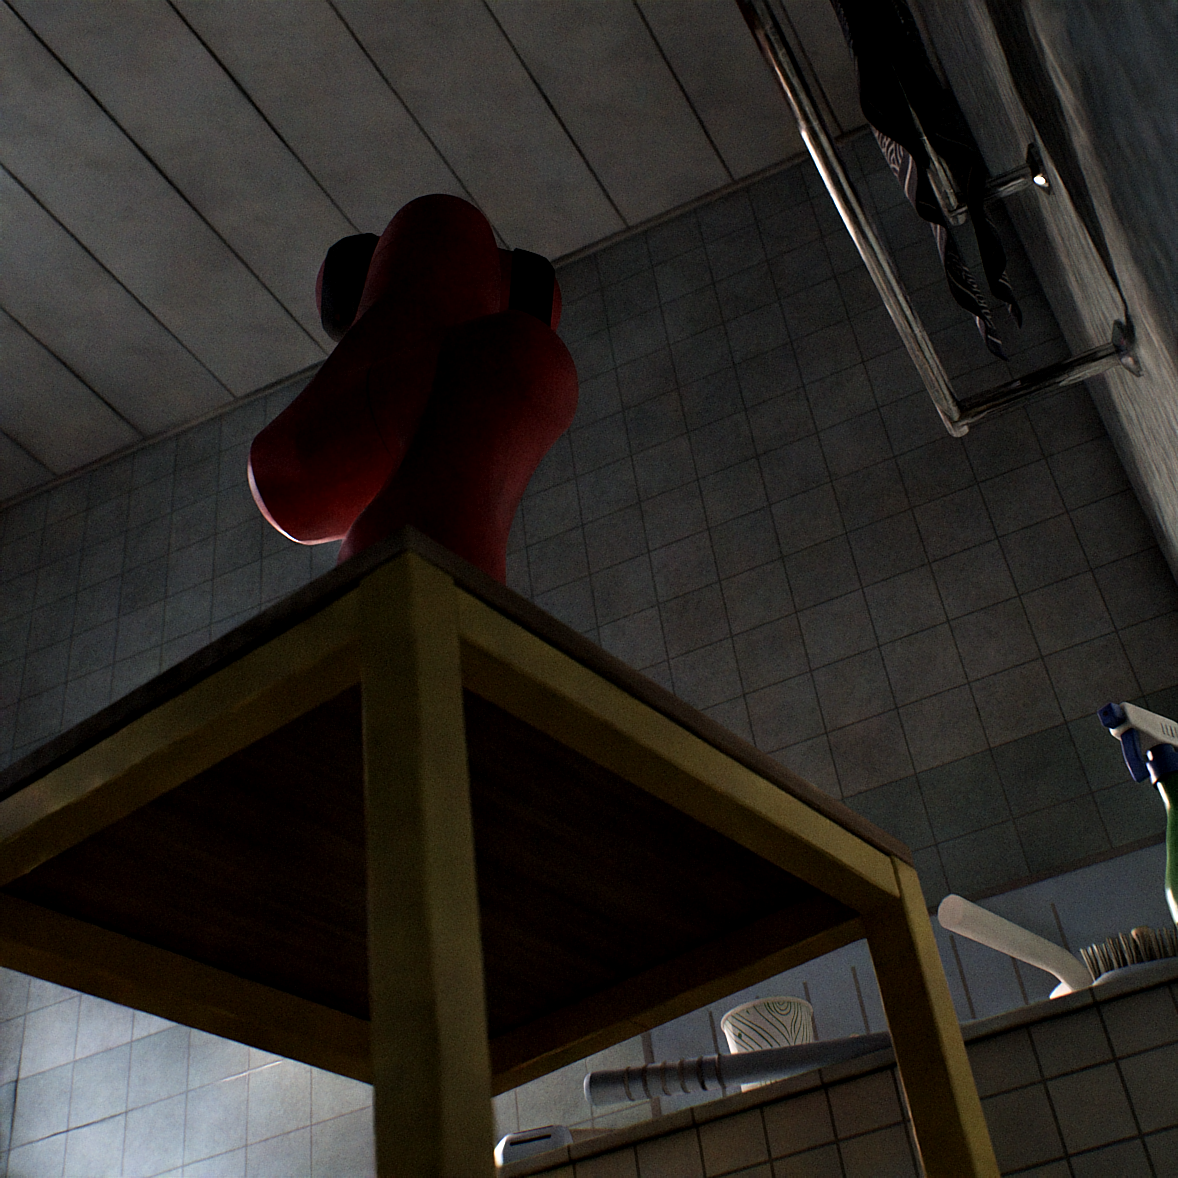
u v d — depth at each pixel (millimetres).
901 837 2145
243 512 3086
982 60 1557
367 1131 2213
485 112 2869
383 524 1057
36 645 3106
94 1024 2513
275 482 1161
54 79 2706
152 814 862
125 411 3282
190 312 3115
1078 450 2390
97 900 919
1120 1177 1099
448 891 627
